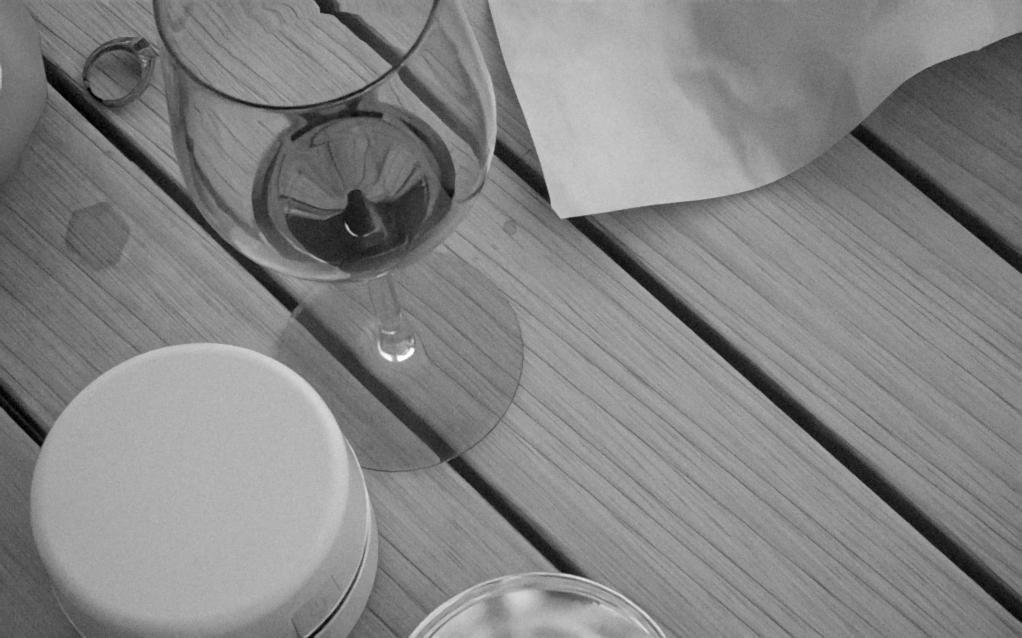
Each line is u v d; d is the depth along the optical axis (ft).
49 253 2.619
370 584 2.422
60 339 2.577
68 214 2.636
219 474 2.306
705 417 2.491
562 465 2.481
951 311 2.520
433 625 2.204
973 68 2.632
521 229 2.592
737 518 2.445
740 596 2.413
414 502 2.476
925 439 2.466
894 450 2.463
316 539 2.274
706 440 2.481
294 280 2.586
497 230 2.593
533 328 2.545
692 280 2.554
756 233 2.571
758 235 2.570
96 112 2.698
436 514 2.469
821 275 2.546
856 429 2.475
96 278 2.603
